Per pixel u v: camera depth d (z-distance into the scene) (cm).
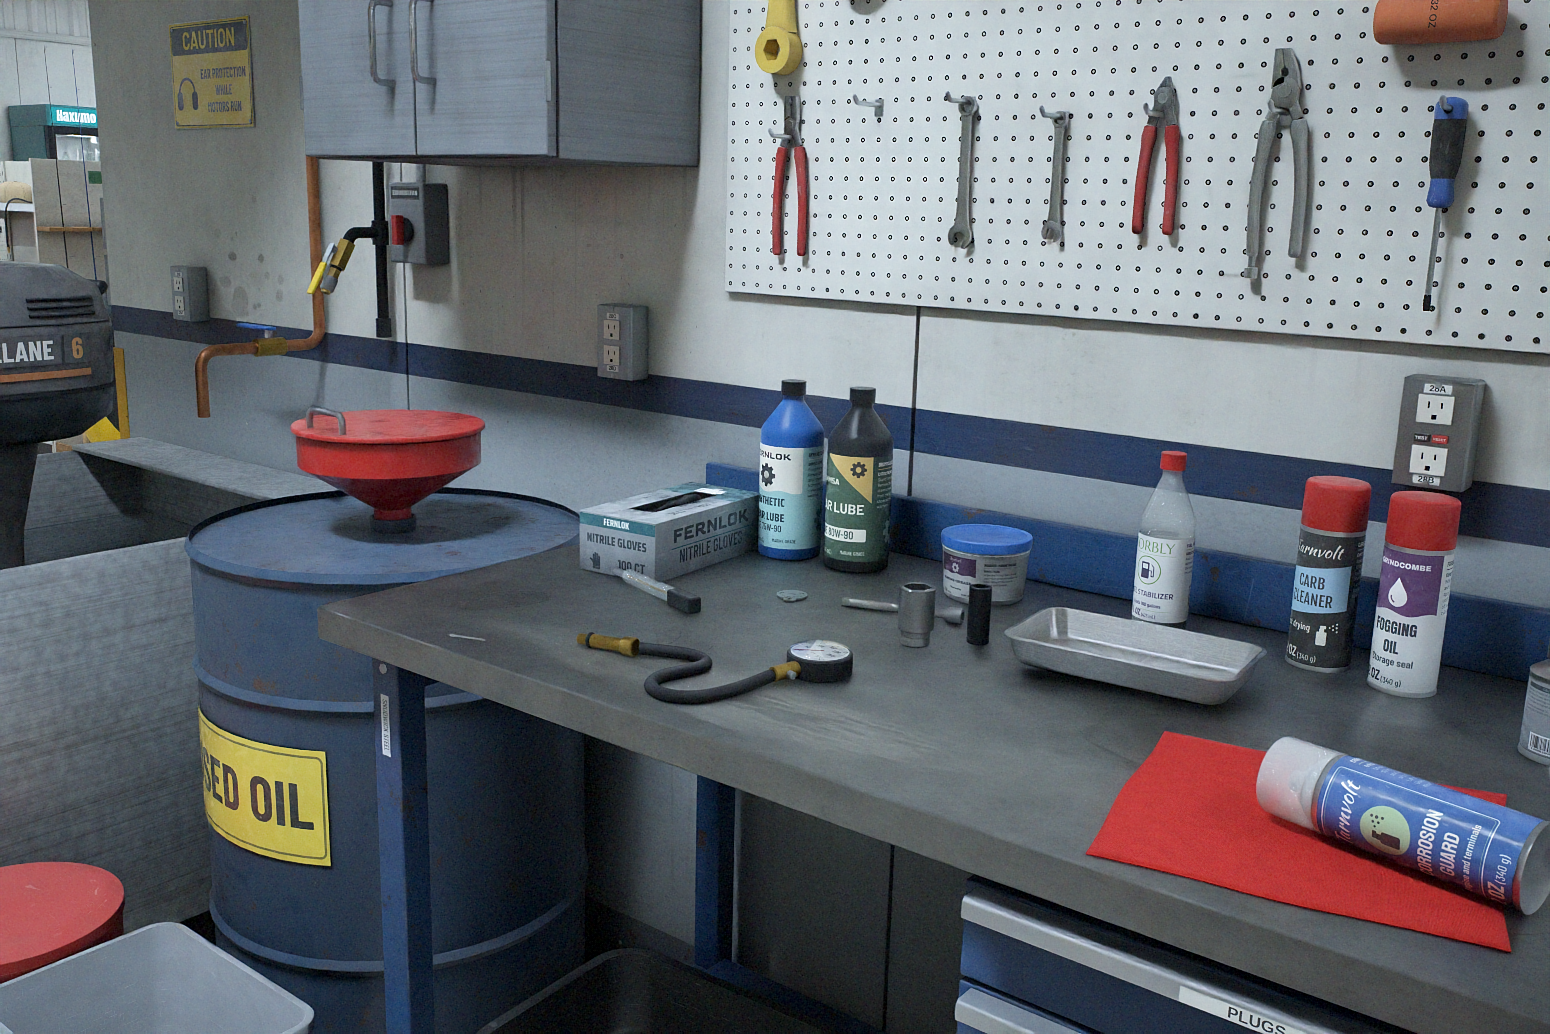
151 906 233.0
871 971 207.5
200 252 293.7
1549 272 136.8
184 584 228.7
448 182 240.1
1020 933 104.7
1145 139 158.6
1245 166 153.6
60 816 218.1
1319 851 103.0
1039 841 103.6
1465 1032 85.1
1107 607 165.9
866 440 174.8
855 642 150.1
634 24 189.1
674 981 194.1
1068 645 147.3
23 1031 174.5
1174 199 158.0
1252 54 151.3
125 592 220.9
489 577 172.0
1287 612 156.8
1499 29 133.3
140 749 227.0
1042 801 110.7
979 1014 108.4
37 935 183.2
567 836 212.5
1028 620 145.7
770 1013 184.8
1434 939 91.0
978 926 110.0
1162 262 161.2
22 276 230.0
